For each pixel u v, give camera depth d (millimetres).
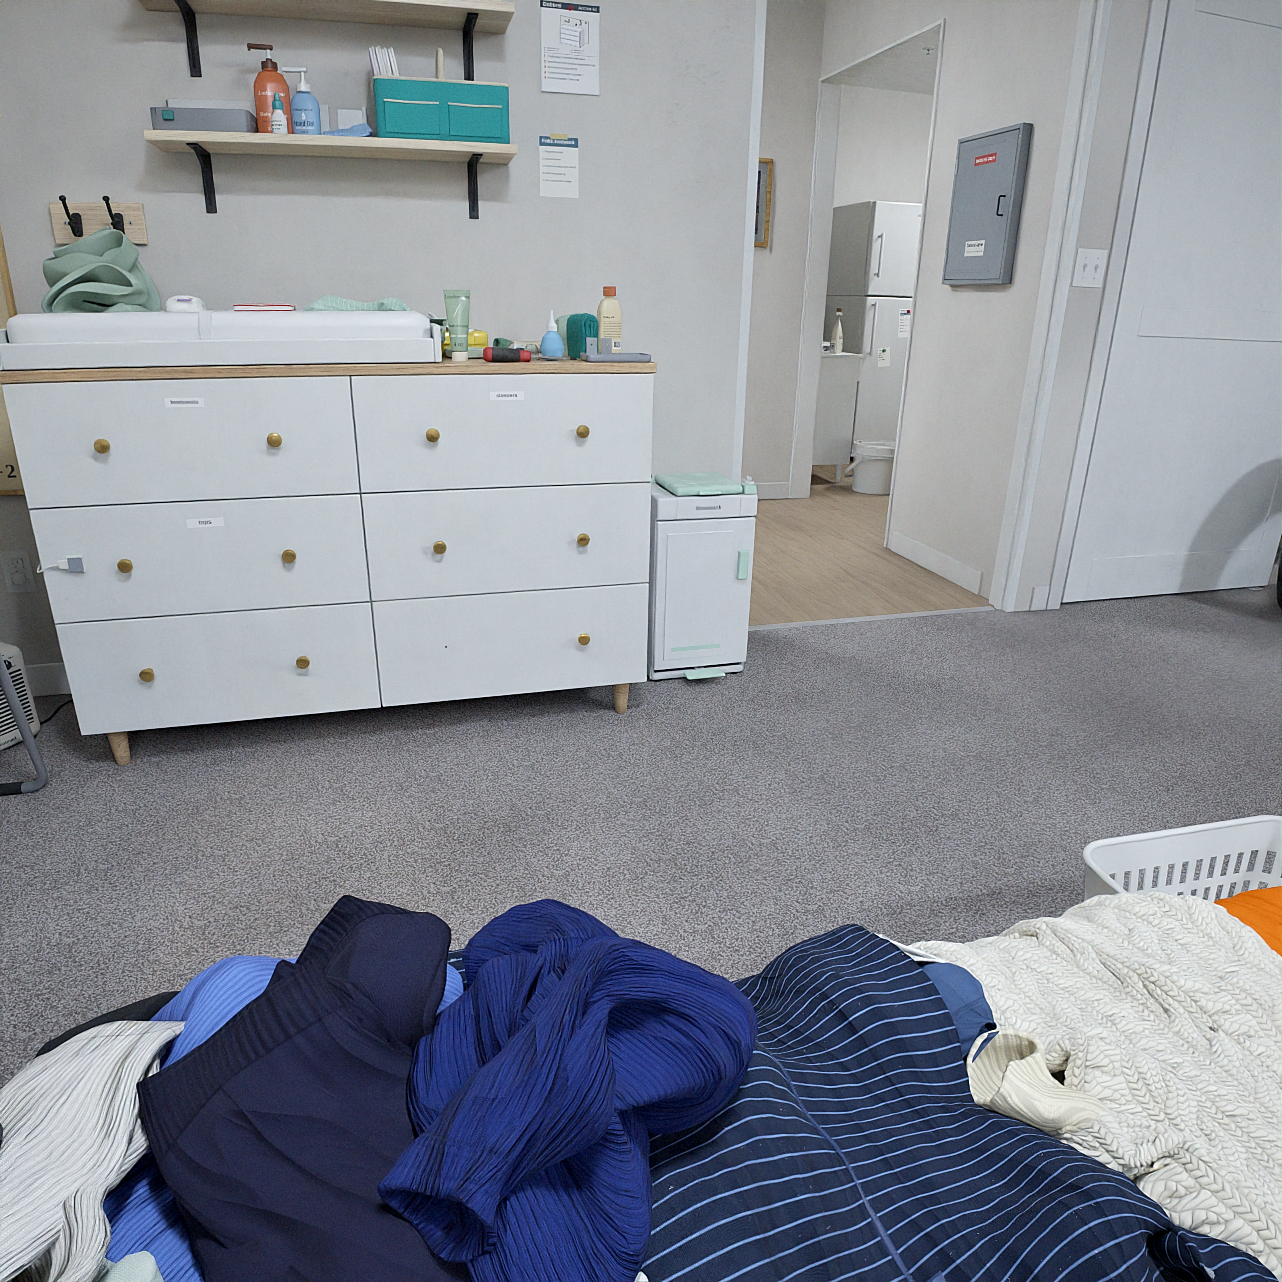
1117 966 551
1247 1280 352
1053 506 2928
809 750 2067
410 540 1874
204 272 2026
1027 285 2821
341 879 1573
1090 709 2301
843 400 4960
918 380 3476
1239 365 2959
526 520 1927
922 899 1549
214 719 1897
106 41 1812
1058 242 2619
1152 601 3181
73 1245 280
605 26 2064
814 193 4176
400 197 2082
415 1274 284
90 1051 377
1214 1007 513
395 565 1885
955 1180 412
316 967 377
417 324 1744
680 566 2287
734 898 1547
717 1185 344
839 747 2083
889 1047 461
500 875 1596
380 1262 286
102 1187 307
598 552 2000
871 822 1782
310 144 1842
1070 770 1992
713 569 2316
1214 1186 387
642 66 2118
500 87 1906
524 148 2116
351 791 1856
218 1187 317
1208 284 2807
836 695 2361
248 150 1908
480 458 1852
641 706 2276
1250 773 1985
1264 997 513
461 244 2157
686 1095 344
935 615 2987
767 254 4242
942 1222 392
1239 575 3304
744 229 2328
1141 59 2446
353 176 2039
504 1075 312
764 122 4015
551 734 2120
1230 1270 357
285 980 374
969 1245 384
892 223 5332
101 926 1431
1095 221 2594
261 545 1794
